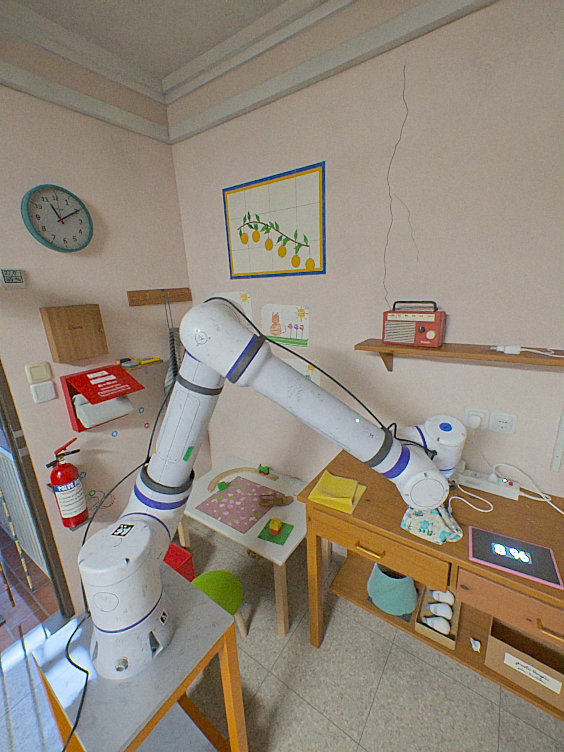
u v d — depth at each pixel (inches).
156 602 31.74
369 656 57.76
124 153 64.43
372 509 46.82
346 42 46.83
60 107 55.36
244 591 70.65
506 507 46.07
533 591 34.46
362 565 67.46
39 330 56.58
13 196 51.77
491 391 49.18
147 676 30.13
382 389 58.89
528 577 35.40
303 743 47.75
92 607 29.31
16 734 50.76
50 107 54.28
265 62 55.82
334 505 47.84
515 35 38.67
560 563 37.24
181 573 68.85
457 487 50.69
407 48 44.53
